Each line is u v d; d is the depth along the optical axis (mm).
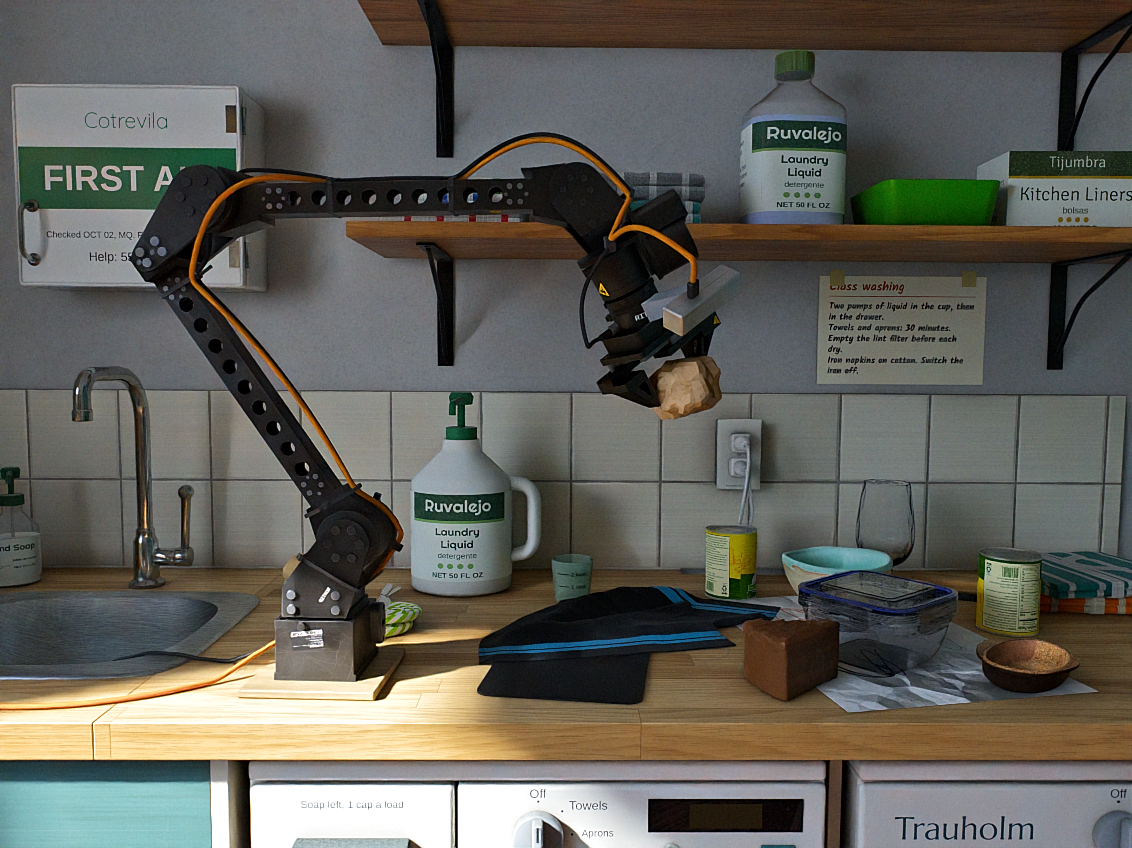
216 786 908
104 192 1341
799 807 917
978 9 1277
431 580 1327
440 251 1327
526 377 1489
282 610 958
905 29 1357
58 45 1438
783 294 1483
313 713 897
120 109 1332
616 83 1453
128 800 909
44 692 947
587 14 1305
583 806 915
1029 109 1464
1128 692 966
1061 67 1456
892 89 1459
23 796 907
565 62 1449
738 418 1489
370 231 1201
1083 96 1410
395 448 1486
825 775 921
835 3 1258
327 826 914
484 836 917
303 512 1493
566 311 1481
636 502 1498
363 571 1026
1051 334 1489
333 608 952
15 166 1335
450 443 1346
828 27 1350
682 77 1453
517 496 1495
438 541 1318
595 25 1348
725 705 924
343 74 1447
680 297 862
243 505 1491
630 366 968
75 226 1344
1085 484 1505
